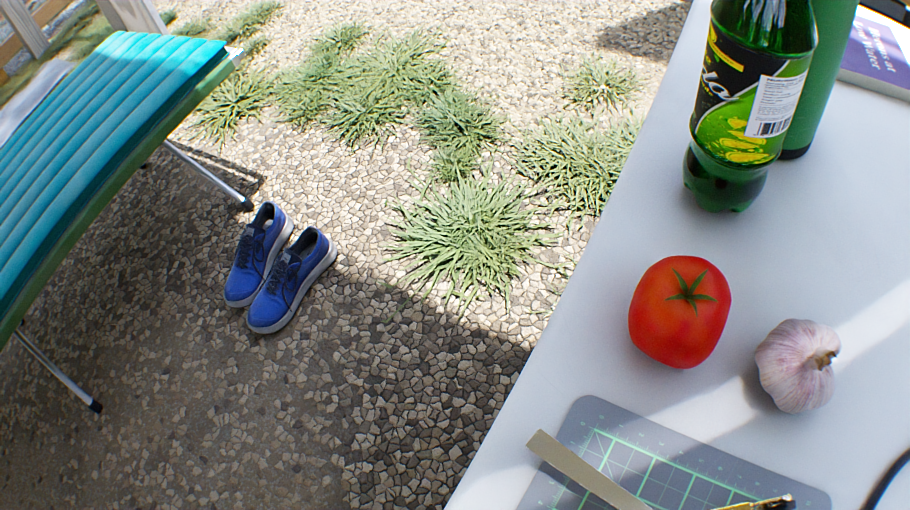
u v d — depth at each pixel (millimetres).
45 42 2746
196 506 1023
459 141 1442
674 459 262
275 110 1720
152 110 1070
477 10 1844
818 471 237
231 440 1101
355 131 1563
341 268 1309
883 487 211
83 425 1181
